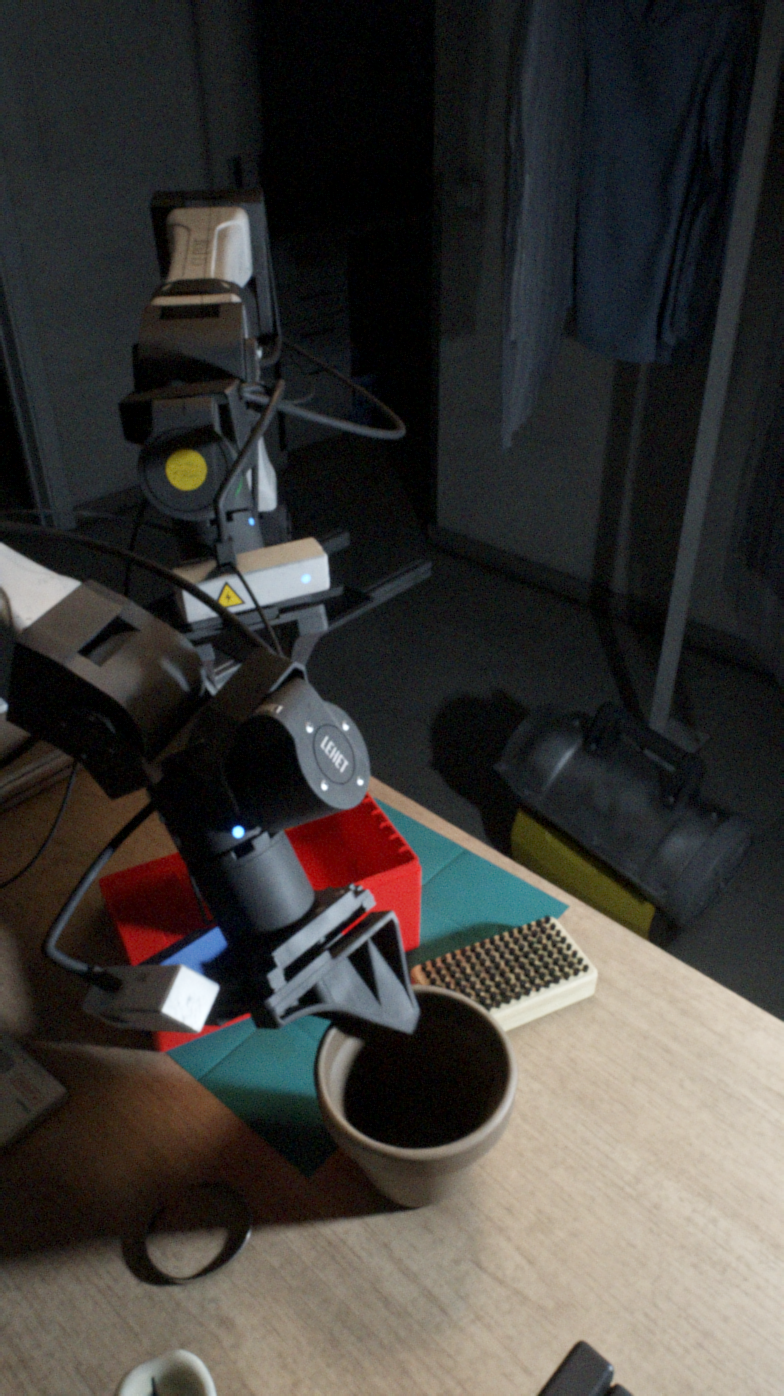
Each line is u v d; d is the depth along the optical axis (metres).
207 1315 0.516
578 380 2.762
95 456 3.583
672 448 2.644
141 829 0.847
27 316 3.177
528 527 3.125
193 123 3.346
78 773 0.913
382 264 5.086
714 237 1.892
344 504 3.773
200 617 0.565
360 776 0.496
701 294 1.939
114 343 3.460
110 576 3.280
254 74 3.280
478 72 2.565
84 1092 0.631
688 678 2.716
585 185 2.084
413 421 4.605
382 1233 0.553
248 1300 0.523
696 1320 0.511
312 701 0.486
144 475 0.554
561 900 0.771
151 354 0.605
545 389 2.854
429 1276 0.533
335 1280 0.532
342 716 0.502
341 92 4.497
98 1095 0.629
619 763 1.834
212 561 0.571
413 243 4.886
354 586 3.198
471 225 2.789
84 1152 0.596
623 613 2.990
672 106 1.869
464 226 2.807
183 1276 0.534
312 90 4.379
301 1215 0.563
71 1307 0.519
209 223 0.737
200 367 0.609
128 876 0.754
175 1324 0.512
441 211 2.839
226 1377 0.491
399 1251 0.545
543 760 1.880
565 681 2.710
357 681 2.720
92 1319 0.514
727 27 1.701
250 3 3.164
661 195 1.962
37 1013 0.684
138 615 0.515
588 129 2.028
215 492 0.559
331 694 2.667
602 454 2.811
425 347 5.123
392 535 3.529
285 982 0.491
